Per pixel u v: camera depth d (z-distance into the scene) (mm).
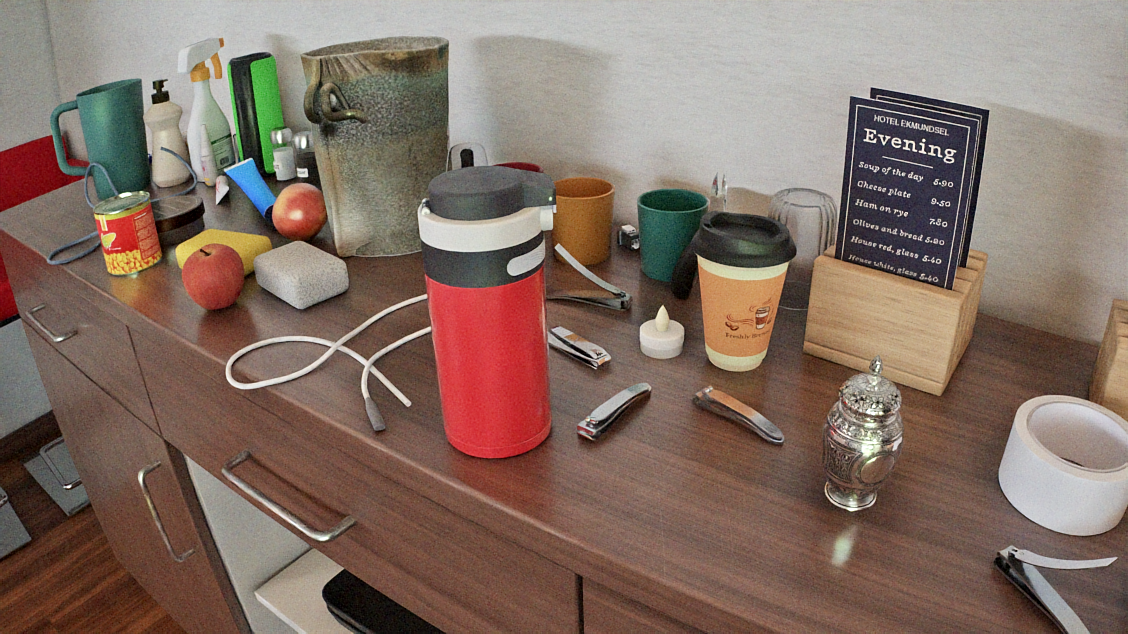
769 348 658
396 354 667
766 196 810
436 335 508
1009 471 468
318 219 888
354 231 843
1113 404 494
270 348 682
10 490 1834
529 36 899
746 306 588
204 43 1104
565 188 963
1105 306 633
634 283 778
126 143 1114
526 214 469
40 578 1550
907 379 594
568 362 648
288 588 1062
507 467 528
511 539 502
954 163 521
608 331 692
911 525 457
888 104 536
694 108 816
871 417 436
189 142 1141
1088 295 641
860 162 569
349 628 977
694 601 424
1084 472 417
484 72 961
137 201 850
